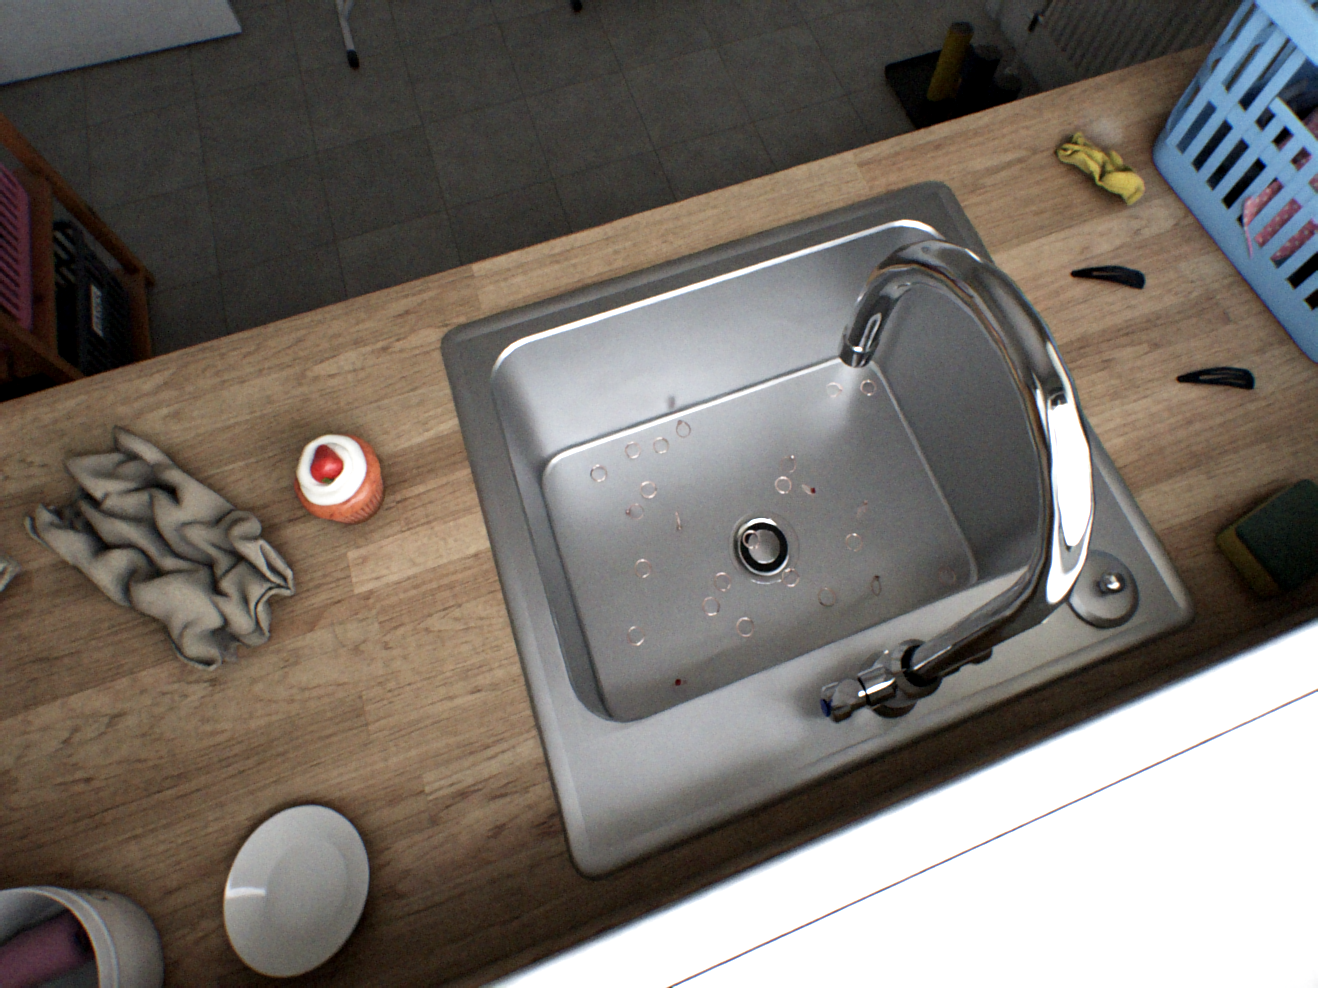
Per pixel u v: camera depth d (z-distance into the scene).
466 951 0.545
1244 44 0.689
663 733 0.601
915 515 0.912
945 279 0.351
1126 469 0.694
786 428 0.953
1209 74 0.732
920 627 0.635
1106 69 1.816
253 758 0.592
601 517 0.905
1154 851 0.353
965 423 0.837
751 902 0.343
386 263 1.873
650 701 0.827
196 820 0.575
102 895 0.530
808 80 2.123
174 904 0.554
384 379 0.718
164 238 1.892
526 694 0.613
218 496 0.649
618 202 1.954
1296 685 0.382
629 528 0.901
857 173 0.820
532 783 0.588
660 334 0.806
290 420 0.701
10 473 0.678
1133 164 0.830
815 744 0.599
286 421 0.701
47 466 0.681
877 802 0.529
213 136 2.018
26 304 1.376
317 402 0.708
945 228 0.791
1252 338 0.748
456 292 0.756
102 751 0.592
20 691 0.608
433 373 0.721
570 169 1.992
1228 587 0.654
